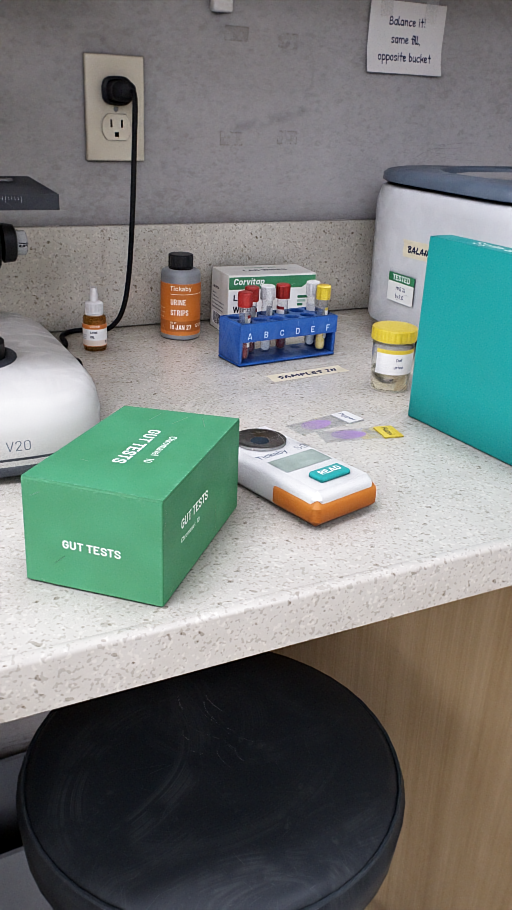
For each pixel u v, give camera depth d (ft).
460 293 2.360
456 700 3.115
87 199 3.269
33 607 1.583
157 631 1.541
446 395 2.478
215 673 2.670
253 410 2.627
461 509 2.052
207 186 3.468
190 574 1.717
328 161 3.674
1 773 3.930
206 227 3.464
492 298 2.263
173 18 3.162
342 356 3.224
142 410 1.947
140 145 3.262
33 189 2.050
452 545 1.882
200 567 1.745
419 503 2.072
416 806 3.465
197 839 2.076
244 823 2.124
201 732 2.424
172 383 2.832
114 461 1.664
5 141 3.059
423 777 3.387
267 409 2.641
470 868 3.184
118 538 1.567
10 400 2.029
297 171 3.626
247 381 2.889
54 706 1.495
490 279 2.258
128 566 1.584
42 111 3.078
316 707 2.549
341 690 2.647
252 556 1.796
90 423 2.154
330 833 2.124
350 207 3.810
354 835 2.127
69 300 3.319
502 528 1.969
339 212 3.794
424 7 3.600
